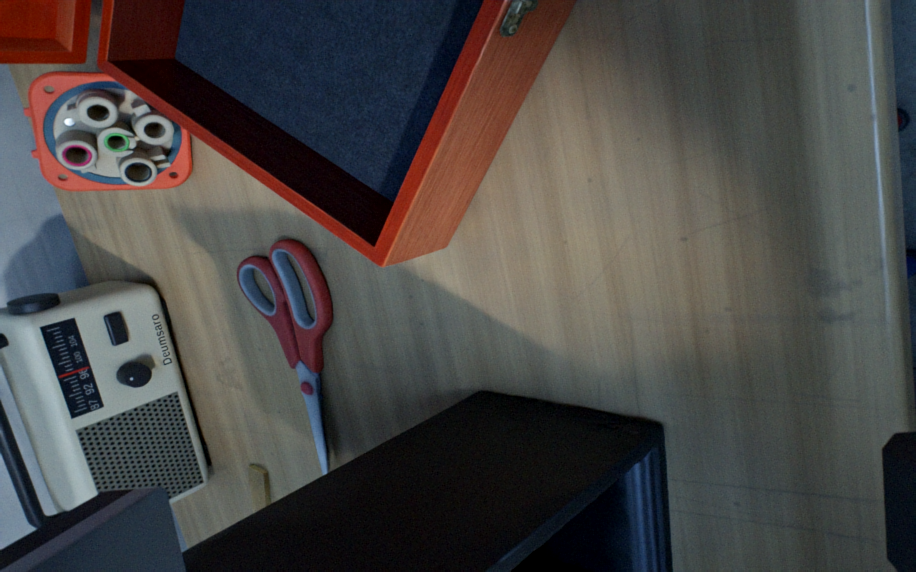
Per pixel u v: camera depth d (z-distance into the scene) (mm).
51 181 480
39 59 431
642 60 310
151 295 579
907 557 87
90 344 546
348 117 407
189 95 440
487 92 318
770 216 302
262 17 418
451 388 443
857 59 266
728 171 306
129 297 566
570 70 330
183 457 614
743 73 290
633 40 310
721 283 324
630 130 324
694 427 357
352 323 475
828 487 329
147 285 584
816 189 289
